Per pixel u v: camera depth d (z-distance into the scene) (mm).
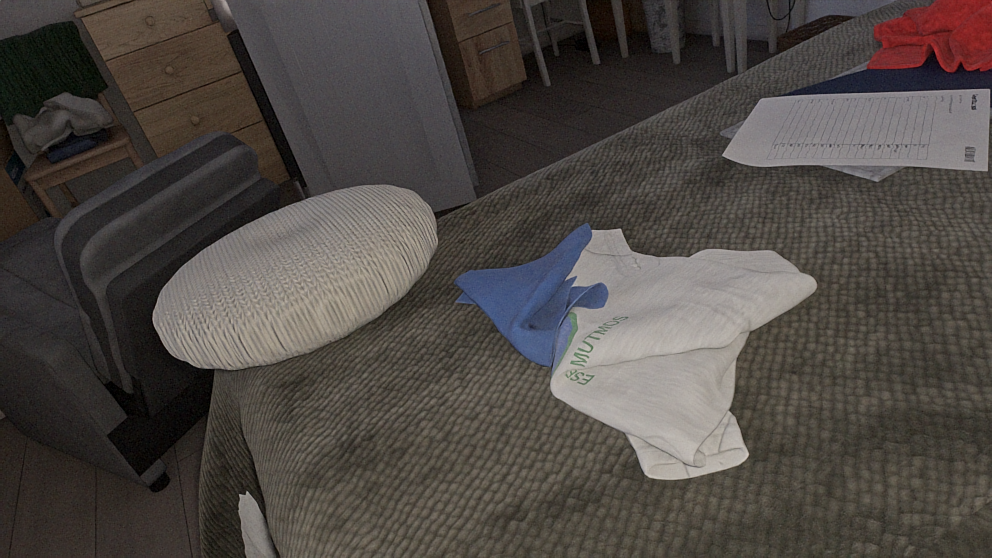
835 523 409
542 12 3808
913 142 755
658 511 447
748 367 536
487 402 577
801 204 715
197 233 1185
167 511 1430
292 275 668
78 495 1549
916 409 460
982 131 740
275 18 1915
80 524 1464
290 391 662
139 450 1400
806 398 494
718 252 644
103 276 1094
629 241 740
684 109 1005
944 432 441
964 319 518
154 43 2550
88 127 2623
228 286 681
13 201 2564
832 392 493
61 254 1063
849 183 726
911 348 508
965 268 567
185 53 2614
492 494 494
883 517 404
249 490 836
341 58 1998
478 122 3059
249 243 772
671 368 517
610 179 880
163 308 716
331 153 2144
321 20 1934
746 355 548
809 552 398
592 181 887
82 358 1316
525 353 601
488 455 527
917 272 579
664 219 761
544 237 796
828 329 549
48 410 1459
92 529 1441
